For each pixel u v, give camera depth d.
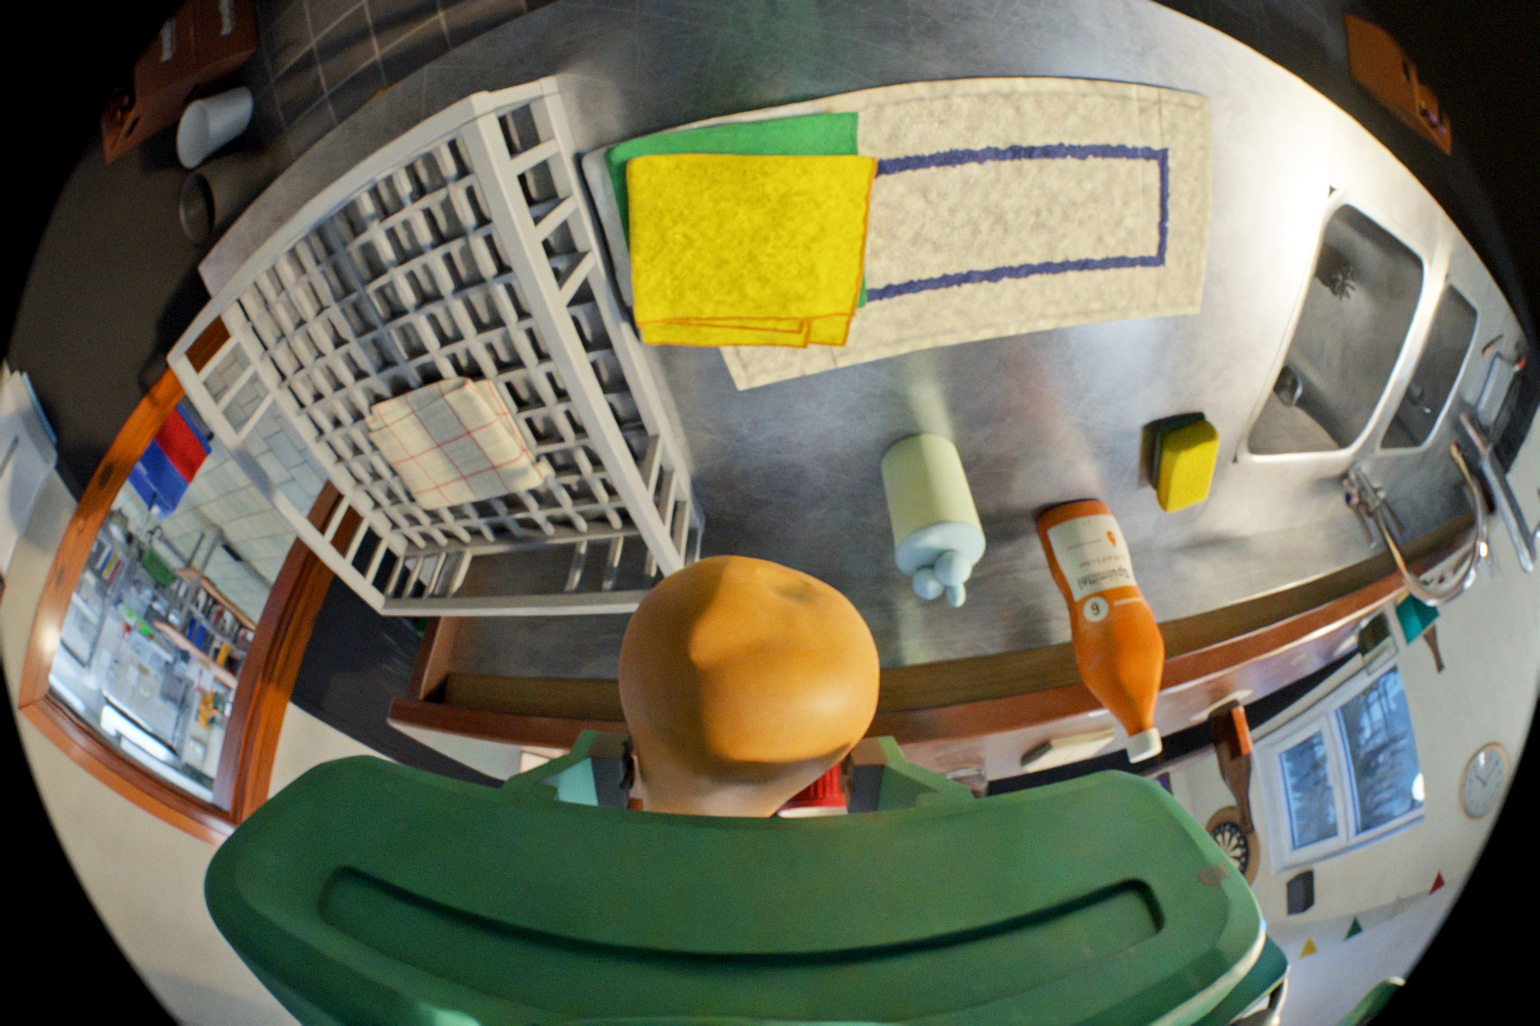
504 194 0.172
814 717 0.106
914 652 0.537
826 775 0.466
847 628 0.122
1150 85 0.170
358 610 1.419
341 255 0.244
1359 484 0.389
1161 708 0.456
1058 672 0.494
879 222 0.277
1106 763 2.622
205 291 0.668
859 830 0.087
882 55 0.195
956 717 0.447
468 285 0.294
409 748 1.528
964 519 0.361
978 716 0.443
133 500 1.722
